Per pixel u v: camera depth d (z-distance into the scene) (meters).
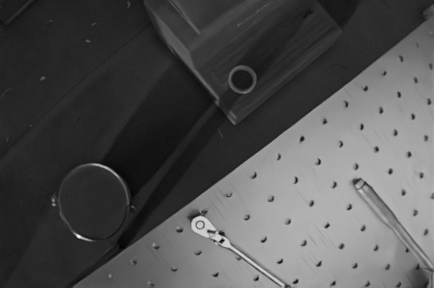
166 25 1.135
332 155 0.623
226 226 0.621
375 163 0.623
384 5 1.539
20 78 1.532
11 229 1.520
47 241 1.519
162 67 1.533
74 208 1.443
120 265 0.619
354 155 0.623
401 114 0.624
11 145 1.527
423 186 0.622
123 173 1.525
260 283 0.619
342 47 1.535
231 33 1.264
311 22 1.333
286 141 0.623
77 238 1.520
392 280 0.619
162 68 1.533
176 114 1.529
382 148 0.623
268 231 0.620
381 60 0.626
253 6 1.158
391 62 0.626
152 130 1.528
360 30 1.537
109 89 1.531
